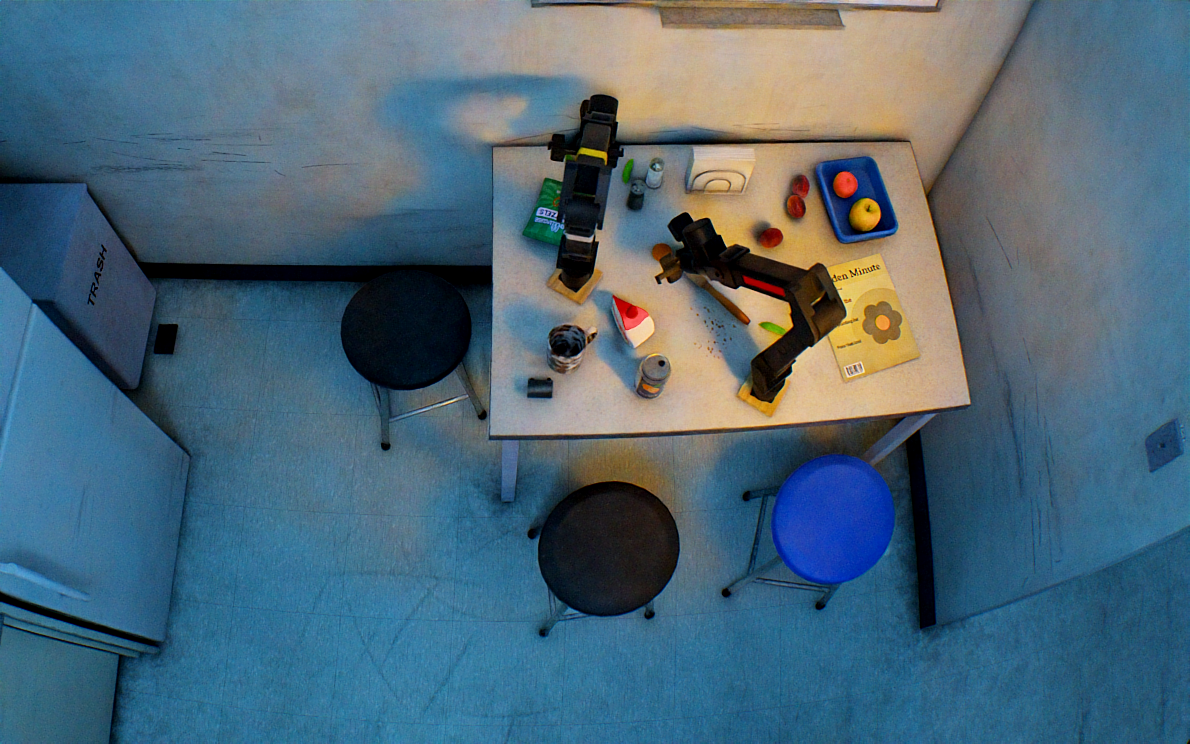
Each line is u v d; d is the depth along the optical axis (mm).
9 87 2155
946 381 1642
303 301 2835
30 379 1652
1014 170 1713
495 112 2098
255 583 2327
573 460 2418
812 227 1920
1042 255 1571
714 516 2249
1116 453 1187
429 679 2109
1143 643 1617
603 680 2034
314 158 2311
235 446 2580
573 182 1586
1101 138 1334
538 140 2174
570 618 2019
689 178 1986
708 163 1929
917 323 1734
